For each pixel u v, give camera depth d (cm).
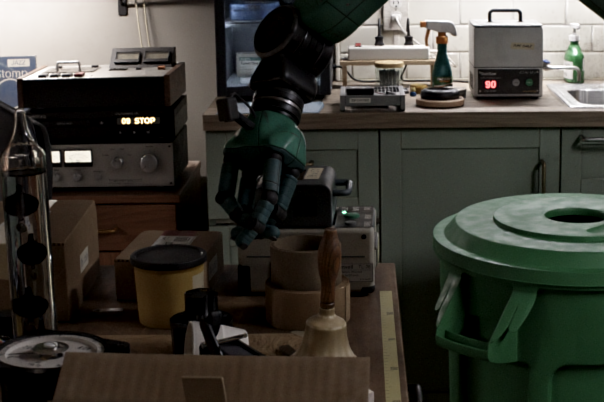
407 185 309.2
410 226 311.4
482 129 304.9
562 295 230.5
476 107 308.5
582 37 353.9
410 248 312.7
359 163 308.0
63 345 115.0
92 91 322.8
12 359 113.7
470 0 352.9
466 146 306.0
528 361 236.3
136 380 78.5
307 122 304.3
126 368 79.3
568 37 354.0
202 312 142.9
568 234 239.7
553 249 233.2
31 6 358.8
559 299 230.9
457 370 251.3
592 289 228.0
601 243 236.4
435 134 305.6
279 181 141.2
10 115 214.5
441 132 305.5
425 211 310.5
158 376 78.7
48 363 112.6
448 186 308.8
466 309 244.8
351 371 78.0
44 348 114.0
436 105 307.0
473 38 319.1
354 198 309.9
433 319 316.5
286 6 149.6
